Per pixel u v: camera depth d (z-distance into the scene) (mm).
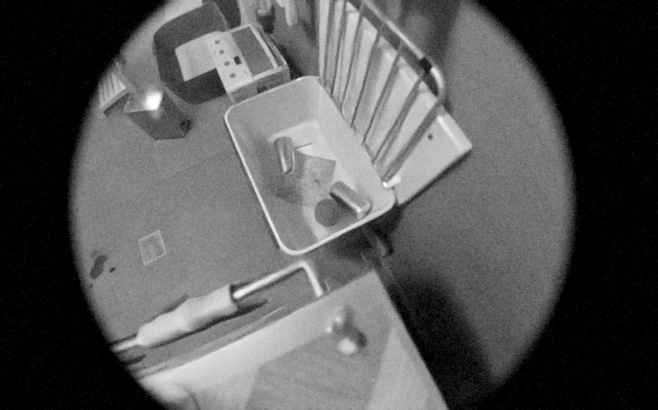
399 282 1005
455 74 304
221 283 1075
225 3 978
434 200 500
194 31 1481
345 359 212
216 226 1155
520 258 331
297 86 702
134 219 1157
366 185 717
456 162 387
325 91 657
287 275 293
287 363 210
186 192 1206
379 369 209
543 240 278
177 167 1249
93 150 1285
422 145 410
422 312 887
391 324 222
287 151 774
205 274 1085
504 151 288
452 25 265
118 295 1038
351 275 1096
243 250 1123
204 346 842
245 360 211
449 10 255
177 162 1258
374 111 476
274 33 1050
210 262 1103
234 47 802
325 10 482
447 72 316
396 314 226
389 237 874
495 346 482
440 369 858
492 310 451
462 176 388
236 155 604
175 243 1126
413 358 213
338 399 201
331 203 705
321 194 792
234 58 784
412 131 418
